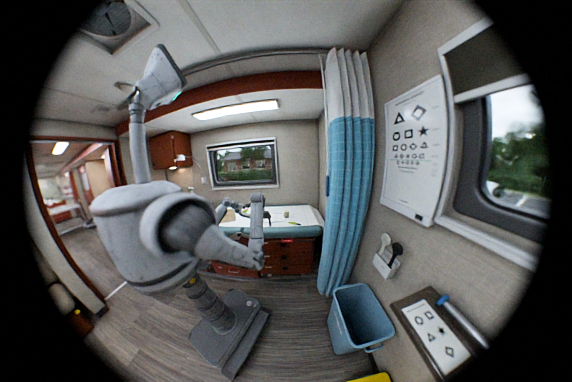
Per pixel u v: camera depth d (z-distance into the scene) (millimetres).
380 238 535
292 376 274
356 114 464
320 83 670
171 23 185
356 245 622
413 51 208
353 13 230
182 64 423
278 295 919
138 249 183
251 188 1523
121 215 163
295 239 971
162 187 281
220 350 329
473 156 140
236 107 872
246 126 1382
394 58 294
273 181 1533
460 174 179
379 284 473
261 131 1397
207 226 275
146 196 221
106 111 447
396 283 366
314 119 1354
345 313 647
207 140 1420
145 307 507
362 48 410
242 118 1183
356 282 706
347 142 506
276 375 280
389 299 374
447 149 198
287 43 426
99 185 1195
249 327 548
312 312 731
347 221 586
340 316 401
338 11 234
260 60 538
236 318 552
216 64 494
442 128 195
